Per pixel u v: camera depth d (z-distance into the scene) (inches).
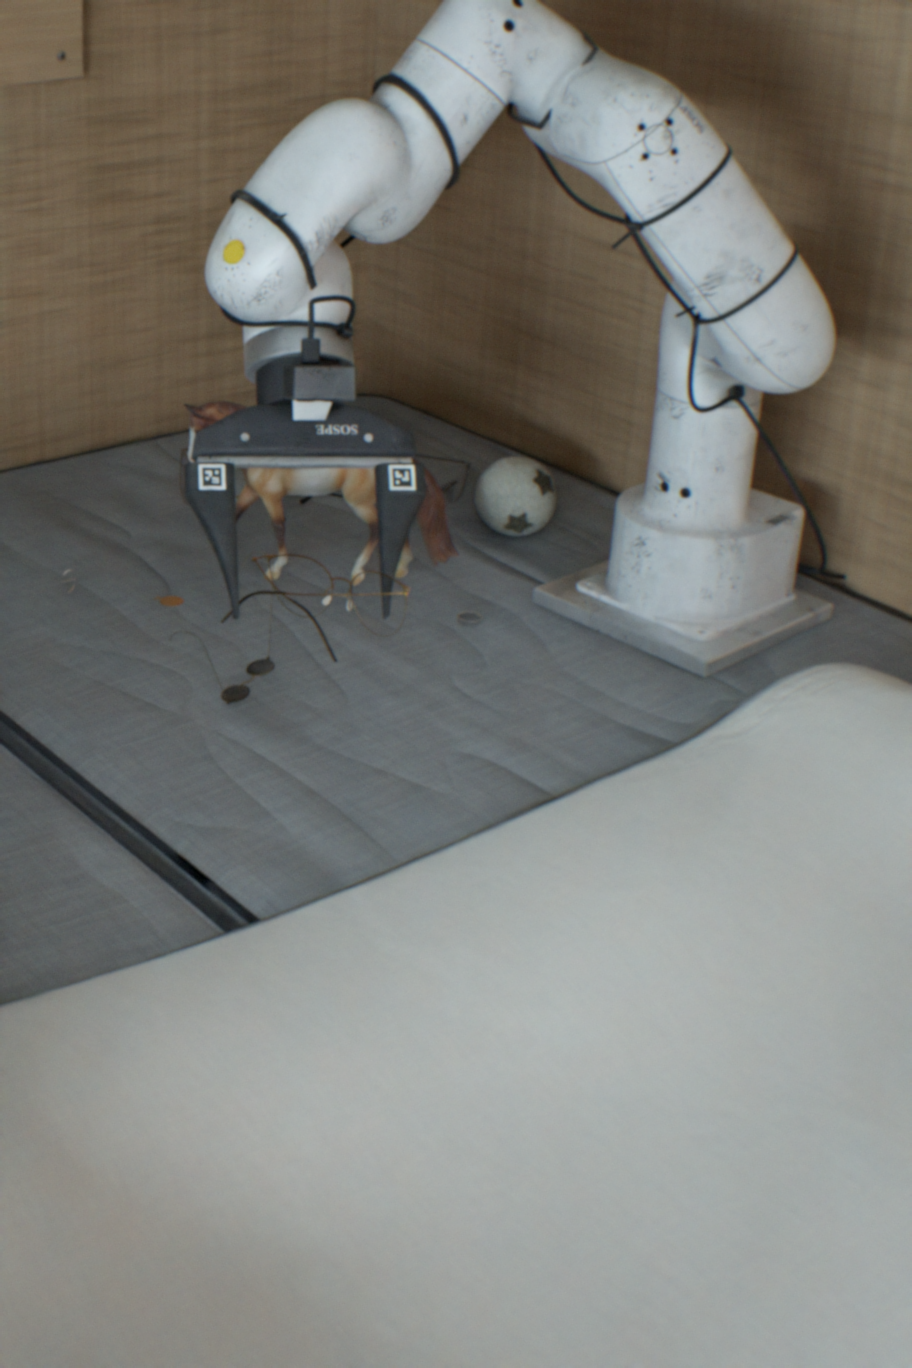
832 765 46.32
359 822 47.91
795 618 56.68
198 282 75.81
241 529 65.84
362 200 49.25
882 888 42.81
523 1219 34.41
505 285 72.66
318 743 51.72
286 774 50.29
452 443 73.92
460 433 75.24
